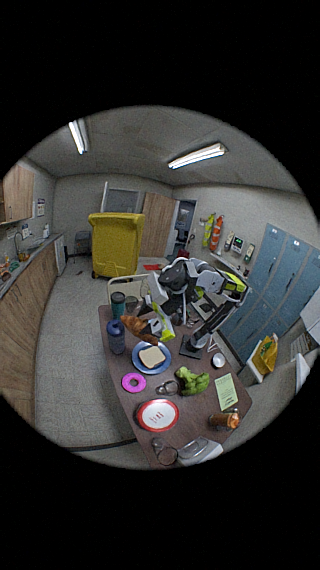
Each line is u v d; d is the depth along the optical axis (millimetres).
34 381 423
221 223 1544
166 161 1089
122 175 1935
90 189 1900
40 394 360
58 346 948
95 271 2105
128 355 506
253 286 990
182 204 4928
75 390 610
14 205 344
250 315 1026
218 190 1358
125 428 406
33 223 1088
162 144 598
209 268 266
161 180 2270
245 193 879
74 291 1801
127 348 538
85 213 2307
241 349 1074
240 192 956
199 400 306
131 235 1655
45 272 1292
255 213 890
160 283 269
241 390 293
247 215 1048
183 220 5559
